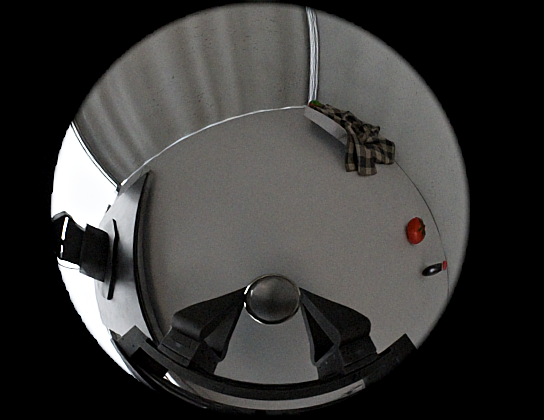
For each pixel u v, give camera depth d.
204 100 0.308
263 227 0.170
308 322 0.061
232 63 0.206
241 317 0.112
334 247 0.145
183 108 0.285
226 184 0.217
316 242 0.152
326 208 0.175
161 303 0.114
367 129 0.218
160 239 0.172
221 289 0.132
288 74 0.303
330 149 0.253
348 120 0.212
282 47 0.164
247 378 0.051
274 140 0.281
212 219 0.183
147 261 0.151
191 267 0.147
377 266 0.117
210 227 0.177
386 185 0.188
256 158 0.247
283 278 0.090
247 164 0.239
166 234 0.176
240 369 0.063
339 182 0.199
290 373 0.054
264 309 0.077
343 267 0.129
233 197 0.200
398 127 0.156
